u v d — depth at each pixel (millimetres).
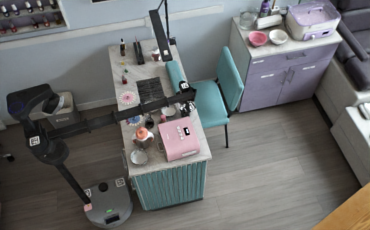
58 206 2653
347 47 2669
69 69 2708
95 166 2840
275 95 2922
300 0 2583
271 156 2864
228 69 2362
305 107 3140
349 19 2637
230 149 2908
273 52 2416
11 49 2413
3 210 2642
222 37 2814
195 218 2582
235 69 2315
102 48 2606
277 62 2538
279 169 2796
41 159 1567
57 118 2836
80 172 2812
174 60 2377
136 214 2607
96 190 2554
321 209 2604
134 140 2104
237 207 2624
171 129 2018
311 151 2884
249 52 2426
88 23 2384
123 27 2457
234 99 2329
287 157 2857
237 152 2891
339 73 2715
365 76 2503
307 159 2843
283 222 2554
